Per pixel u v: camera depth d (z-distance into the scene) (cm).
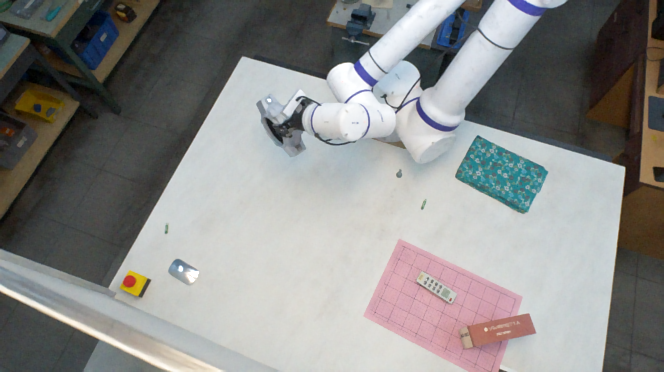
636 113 205.2
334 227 155.7
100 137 285.9
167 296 148.0
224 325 143.1
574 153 163.5
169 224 159.3
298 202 160.5
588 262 145.9
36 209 265.7
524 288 143.4
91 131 288.3
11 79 224.2
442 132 135.4
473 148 164.9
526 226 152.4
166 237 157.2
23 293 56.4
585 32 303.9
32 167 254.3
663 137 189.1
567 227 151.5
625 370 212.2
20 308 240.0
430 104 132.4
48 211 264.7
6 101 261.3
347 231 154.8
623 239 229.2
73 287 113.3
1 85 219.8
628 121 264.3
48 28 221.1
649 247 226.9
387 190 160.8
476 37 113.7
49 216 263.3
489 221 153.8
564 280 143.8
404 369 134.8
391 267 148.3
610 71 250.8
